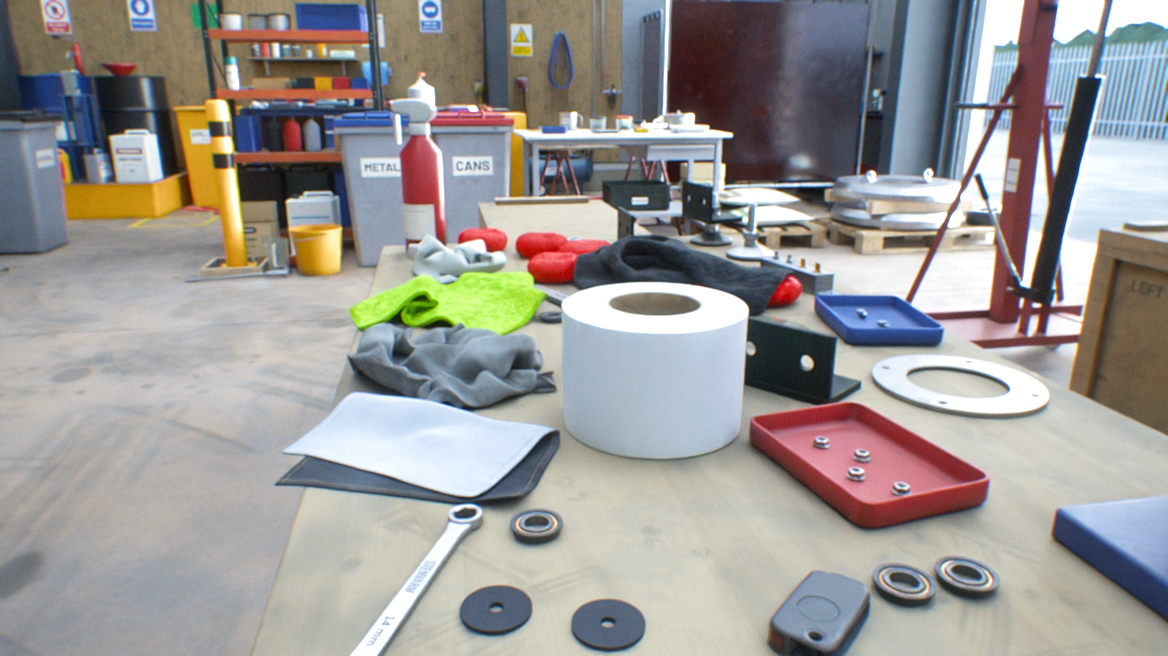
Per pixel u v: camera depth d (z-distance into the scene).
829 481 0.530
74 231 6.058
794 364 0.715
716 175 4.943
